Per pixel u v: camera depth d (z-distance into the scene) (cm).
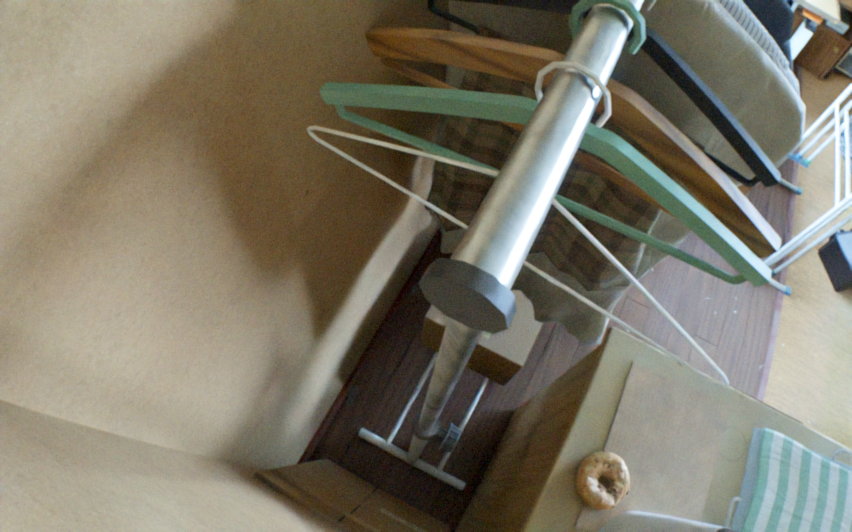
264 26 43.2
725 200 36.2
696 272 184.1
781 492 74.3
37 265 31.2
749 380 166.2
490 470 141.3
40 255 31.2
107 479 33.4
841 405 163.0
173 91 36.9
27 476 23.6
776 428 80.2
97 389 43.5
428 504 145.1
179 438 64.7
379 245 117.3
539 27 55.9
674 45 46.3
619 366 84.3
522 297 138.9
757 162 40.8
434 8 50.4
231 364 71.1
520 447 116.2
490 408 158.8
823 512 72.6
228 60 41.2
